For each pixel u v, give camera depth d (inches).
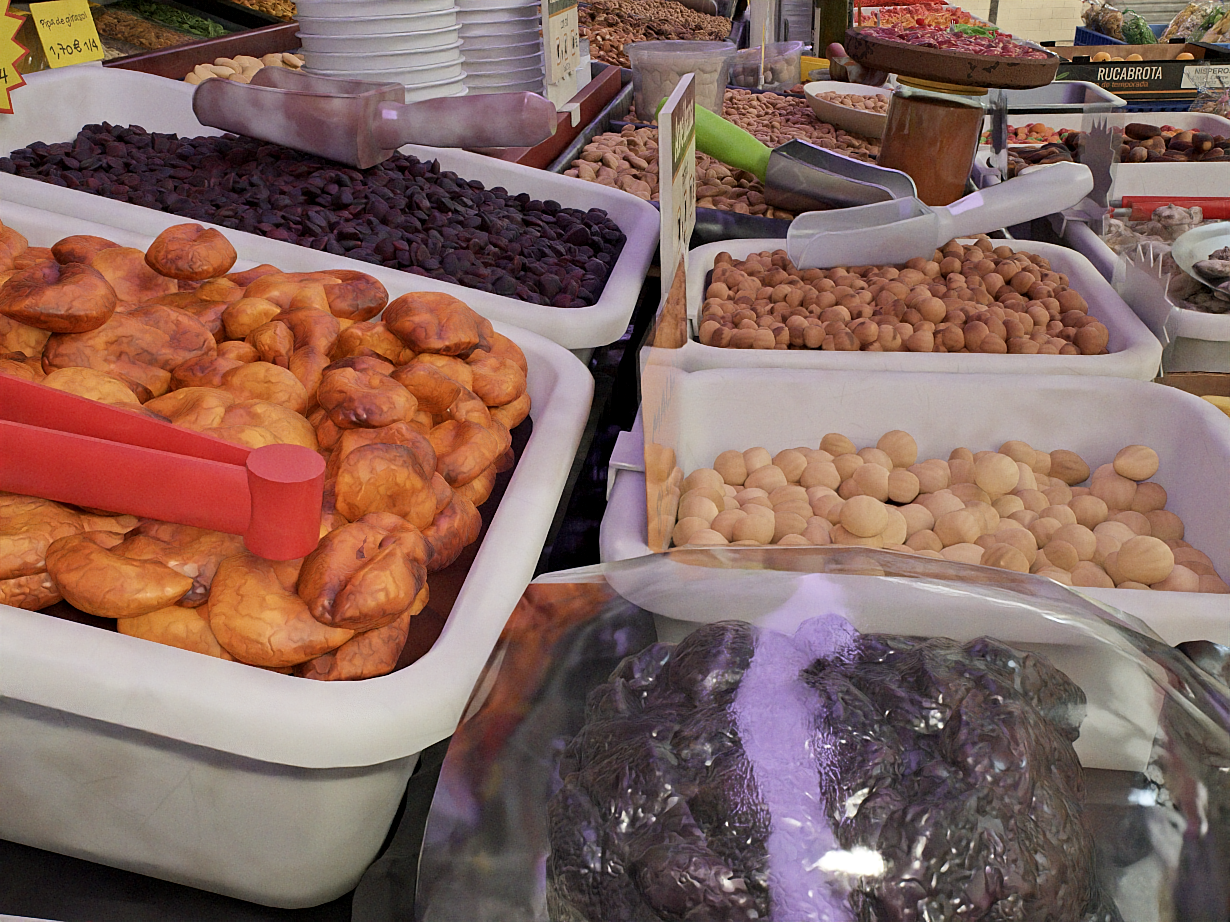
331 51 27.82
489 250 21.32
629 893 7.93
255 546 9.91
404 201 22.39
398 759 11.08
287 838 10.97
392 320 15.19
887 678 8.68
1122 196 43.69
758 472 19.44
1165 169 43.44
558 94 38.82
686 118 22.52
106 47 41.05
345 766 9.44
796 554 16.20
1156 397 19.01
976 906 7.17
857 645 9.31
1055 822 7.69
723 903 7.47
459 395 14.33
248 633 9.77
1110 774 15.49
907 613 13.63
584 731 9.14
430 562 12.02
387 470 11.64
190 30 48.51
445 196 23.14
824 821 7.63
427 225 21.41
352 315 15.87
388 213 21.43
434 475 12.70
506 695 14.83
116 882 11.70
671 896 7.61
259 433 11.40
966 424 19.92
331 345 14.77
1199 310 33.77
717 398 20.43
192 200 21.83
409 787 12.77
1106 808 12.34
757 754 8.28
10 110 23.27
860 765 7.86
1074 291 23.49
